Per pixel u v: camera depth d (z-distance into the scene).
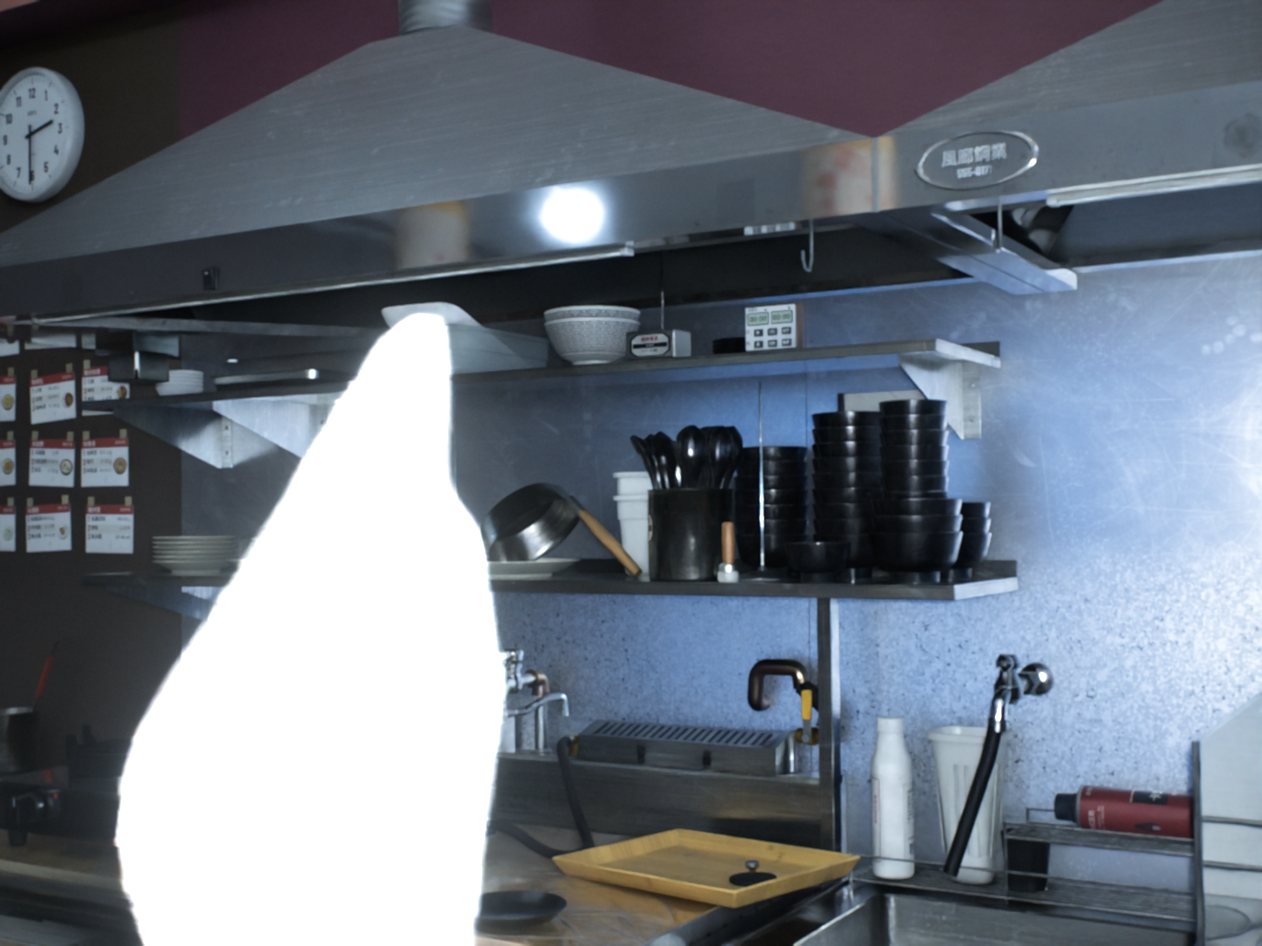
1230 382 2.087
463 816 0.311
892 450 2.056
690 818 2.433
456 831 0.309
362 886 0.272
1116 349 2.167
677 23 2.551
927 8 2.325
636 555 2.412
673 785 2.449
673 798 2.449
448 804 0.309
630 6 2.599
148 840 0.226
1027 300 2.234
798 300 2.424
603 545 2.603
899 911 2.173
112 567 3.237
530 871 2.236
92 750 2.506
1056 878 2.072
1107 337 2.173
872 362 2.265
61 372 3.334
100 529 3.256
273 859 0.255
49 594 3.339
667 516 2.207
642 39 2.585
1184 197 1.975
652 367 2.217
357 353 2.896
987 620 2.255
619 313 2.312
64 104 3.315
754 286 2.410
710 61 2.517
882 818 2.207
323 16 2.960
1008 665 1.993
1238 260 2.085
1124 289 2.163
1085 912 2.066
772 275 2.366
